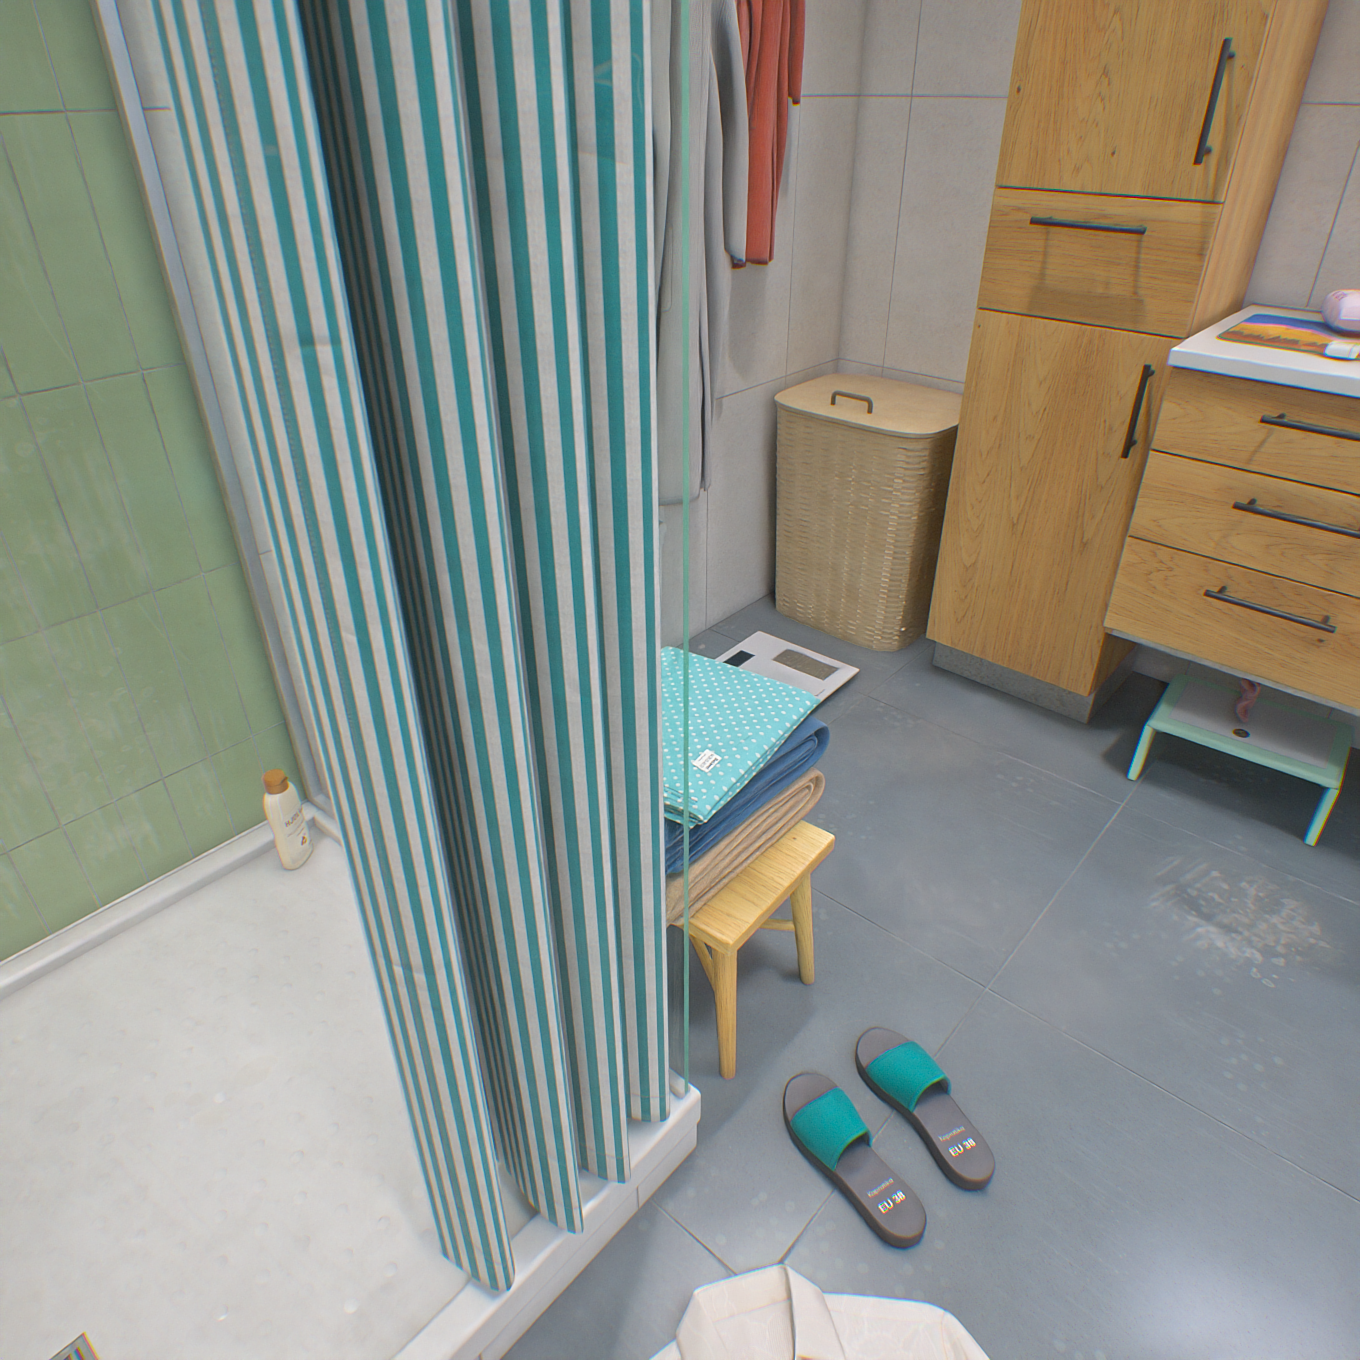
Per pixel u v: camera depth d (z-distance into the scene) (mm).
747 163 1803
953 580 2113
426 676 691
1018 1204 1199
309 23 482
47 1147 1159
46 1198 1105
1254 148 1523
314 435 489
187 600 1395
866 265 2321
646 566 720
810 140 2085
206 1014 1330
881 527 2197
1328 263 1711
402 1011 763
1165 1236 1163
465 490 560
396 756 596
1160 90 1483
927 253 2207
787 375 2339
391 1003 769
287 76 399
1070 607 1951
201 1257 1050
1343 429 1401
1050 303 1731
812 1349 1043
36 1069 1252
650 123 559
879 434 2083
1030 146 1643
